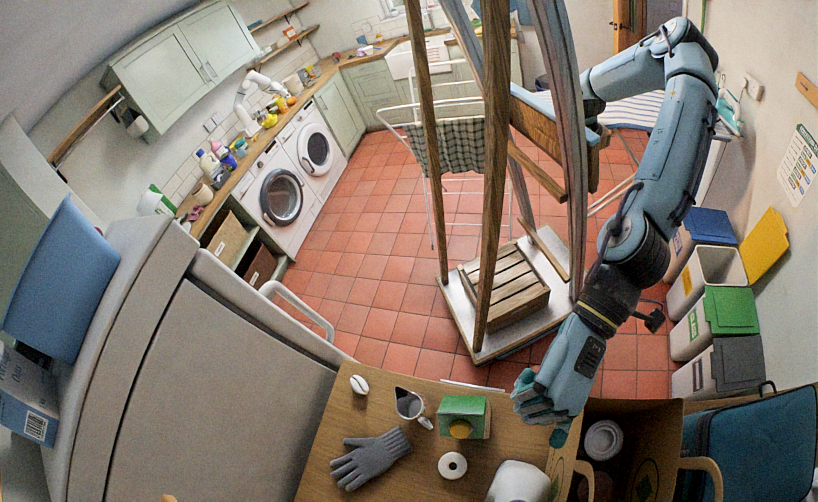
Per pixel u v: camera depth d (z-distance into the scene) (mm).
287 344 619
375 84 2675
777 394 162
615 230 260
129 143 1372
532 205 1953
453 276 1625
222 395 437
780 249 521
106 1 459
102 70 1011
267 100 2508
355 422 618
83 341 260
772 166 557
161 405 320
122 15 694
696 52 213
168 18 1335
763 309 631
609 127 982
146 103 1237
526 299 1250
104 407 228
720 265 954
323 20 2626
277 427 559
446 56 2220
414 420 518
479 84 850
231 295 472
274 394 560
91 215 869
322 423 635
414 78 2512
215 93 1970
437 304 1747
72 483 128
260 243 2082
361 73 2590
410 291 1858
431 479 495
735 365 596
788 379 367
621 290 252
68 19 322
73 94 864
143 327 312
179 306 373
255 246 2153
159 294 341
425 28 2509
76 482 136
